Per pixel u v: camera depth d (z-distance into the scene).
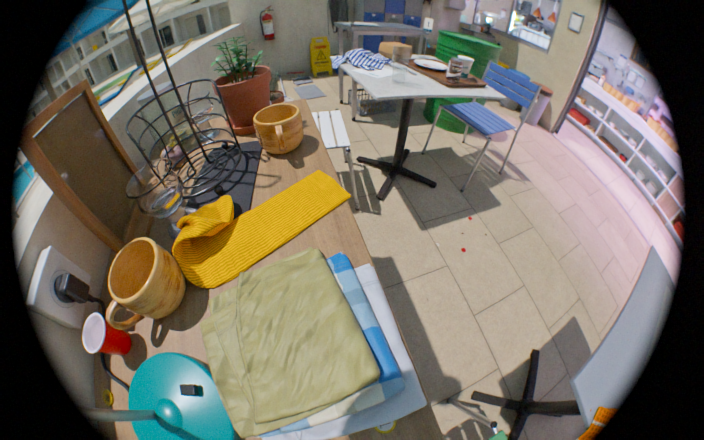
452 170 1.605
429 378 0.769
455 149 1.786
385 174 1.559
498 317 0.916
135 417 0.092
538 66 2.002
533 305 0.930
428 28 1.042
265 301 0.222
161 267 0.190
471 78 0.965
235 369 0.176
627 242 1.113
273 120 0.422
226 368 0.176
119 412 0.080
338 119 1.195
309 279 0.238
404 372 0.180
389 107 2.245
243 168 0.382
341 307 0.207
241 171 0.377
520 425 0.521
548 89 1.864
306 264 0.259
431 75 0.882
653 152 1.356
